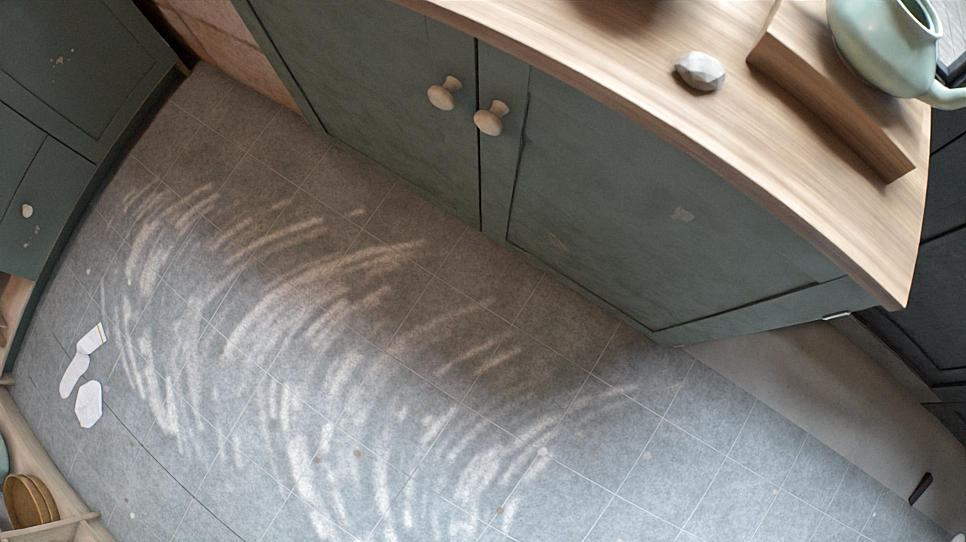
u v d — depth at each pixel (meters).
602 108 0.428
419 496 1.050
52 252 1.152
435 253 1.175
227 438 1.079
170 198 1.223
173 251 1.188
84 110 0.984
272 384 1.110
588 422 1.083
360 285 1.161
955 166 0.450
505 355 1.121
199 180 1.232
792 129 0.372
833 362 1.094
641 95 0.377
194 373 1.115
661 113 0.374
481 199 0.886
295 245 1.185
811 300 0.469
